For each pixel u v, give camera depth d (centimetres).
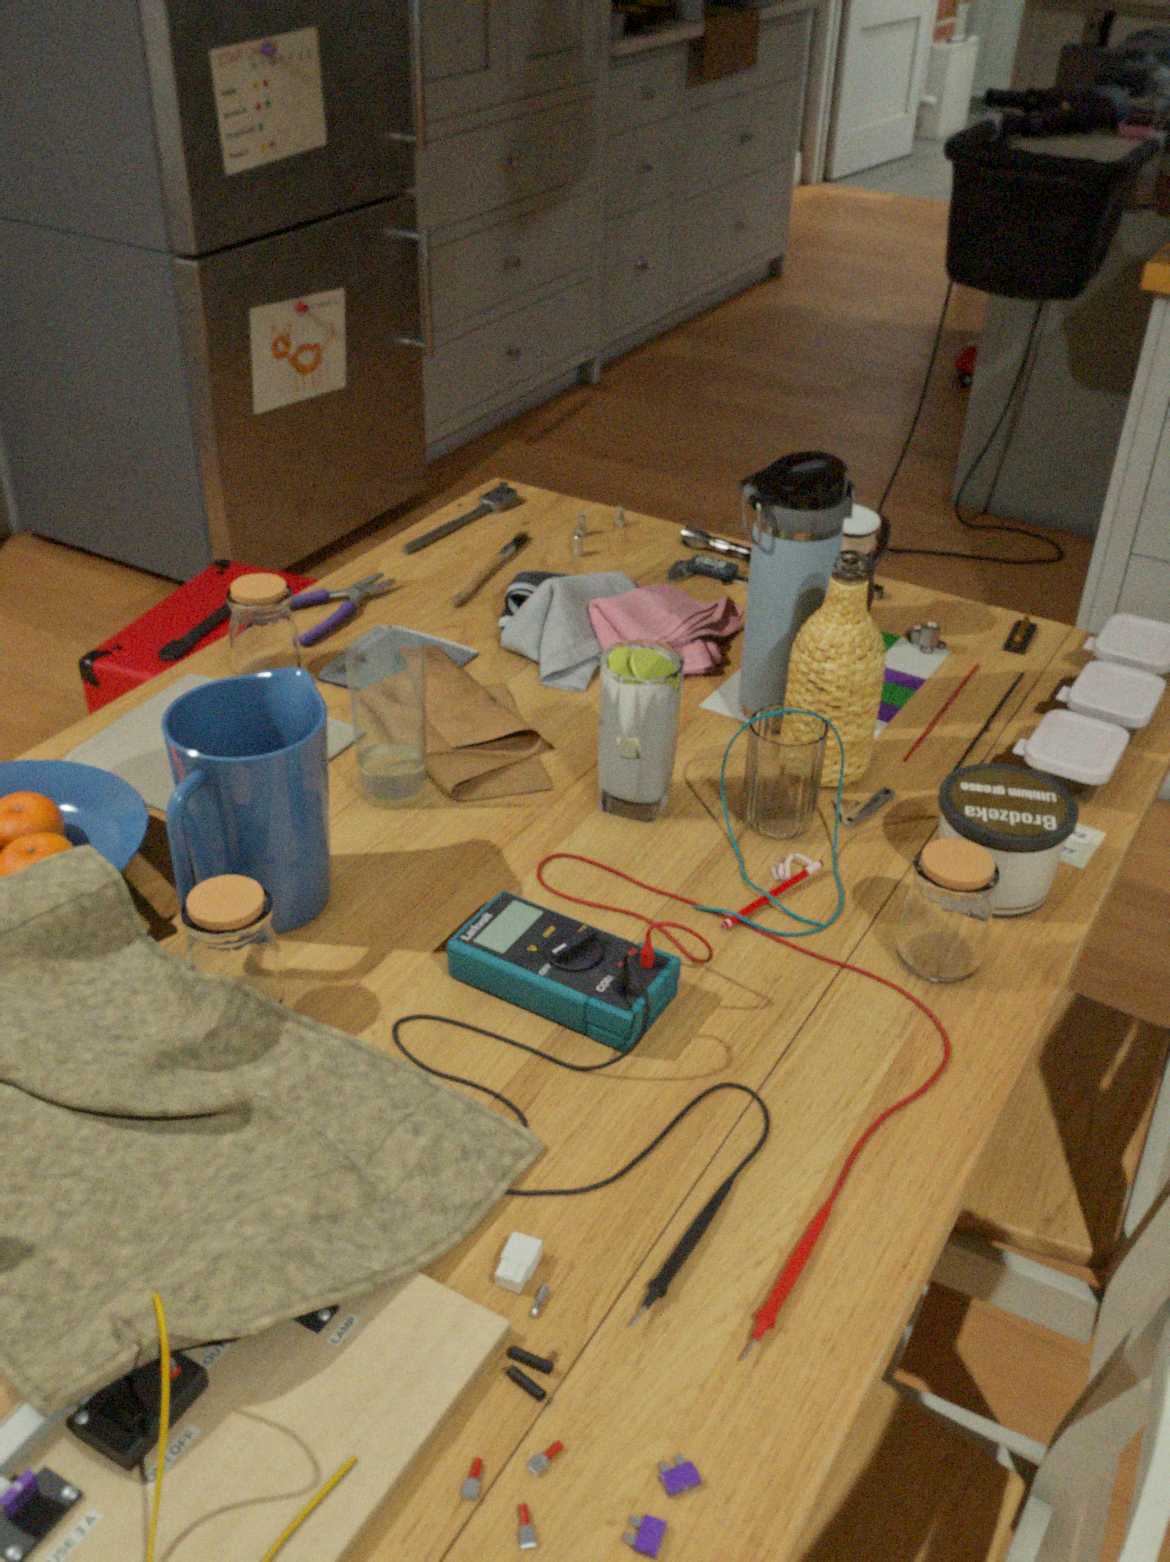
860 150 690.5
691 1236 90.2
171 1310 82.2
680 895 119.5
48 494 330.0
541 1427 80.6
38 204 288.8
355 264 314.8
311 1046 103.2
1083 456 351.8
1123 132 300.2
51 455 323.0
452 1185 93.2
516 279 388.8
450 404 379.9
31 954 107.7
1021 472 361.4
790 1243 91.2
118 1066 97.5
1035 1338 172.8
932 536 358.4
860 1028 107.2
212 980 101.7
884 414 427.7
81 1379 75.2
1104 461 349.8
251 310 291.7
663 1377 83.3
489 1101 100.3
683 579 167.1
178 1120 97.6
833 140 669.6
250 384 297.9
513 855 123.4
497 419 411.0
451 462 389.6
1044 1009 109.4
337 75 292.7
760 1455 79.6
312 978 110.1
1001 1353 171.0
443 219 353.7
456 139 348.6
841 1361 84.4
